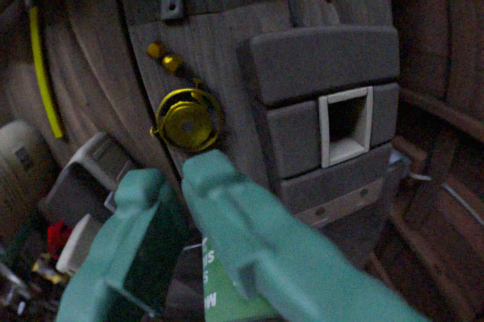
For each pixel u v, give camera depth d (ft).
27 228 0.515
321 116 0.355
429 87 1.479
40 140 0.449
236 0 0.391
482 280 0.613
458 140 1.165
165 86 0.490
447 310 1.029
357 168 0.447
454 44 0.815
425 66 1.422
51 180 0.523
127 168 0.525
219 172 0.174
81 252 0.303
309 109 0.342
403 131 2.197
